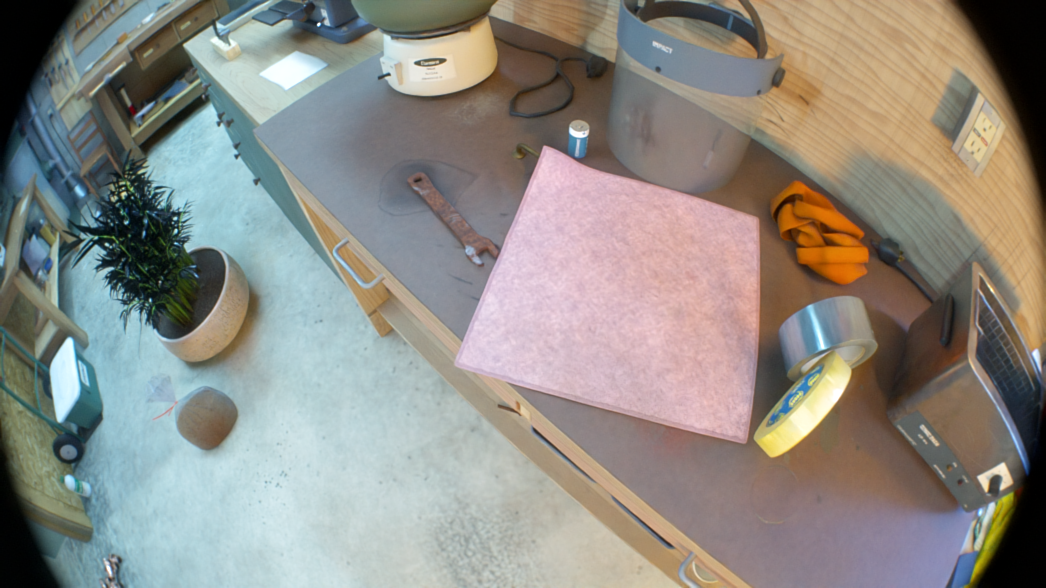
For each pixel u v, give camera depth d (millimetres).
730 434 404
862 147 474
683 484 386
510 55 745
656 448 405
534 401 433
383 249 527
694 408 420
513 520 1127
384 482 1180
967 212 361
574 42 759
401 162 602
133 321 1459
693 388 430
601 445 409
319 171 604
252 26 1087
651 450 404
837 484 366
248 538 1069
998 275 343
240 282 1376
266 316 1454
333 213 560
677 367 442
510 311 478
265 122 688
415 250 524
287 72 854
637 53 437
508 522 1125
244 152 1455
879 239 528
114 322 1460
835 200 565
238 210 1728
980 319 316
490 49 654
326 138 644
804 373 403
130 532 1009
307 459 1207
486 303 484
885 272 498
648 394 429
